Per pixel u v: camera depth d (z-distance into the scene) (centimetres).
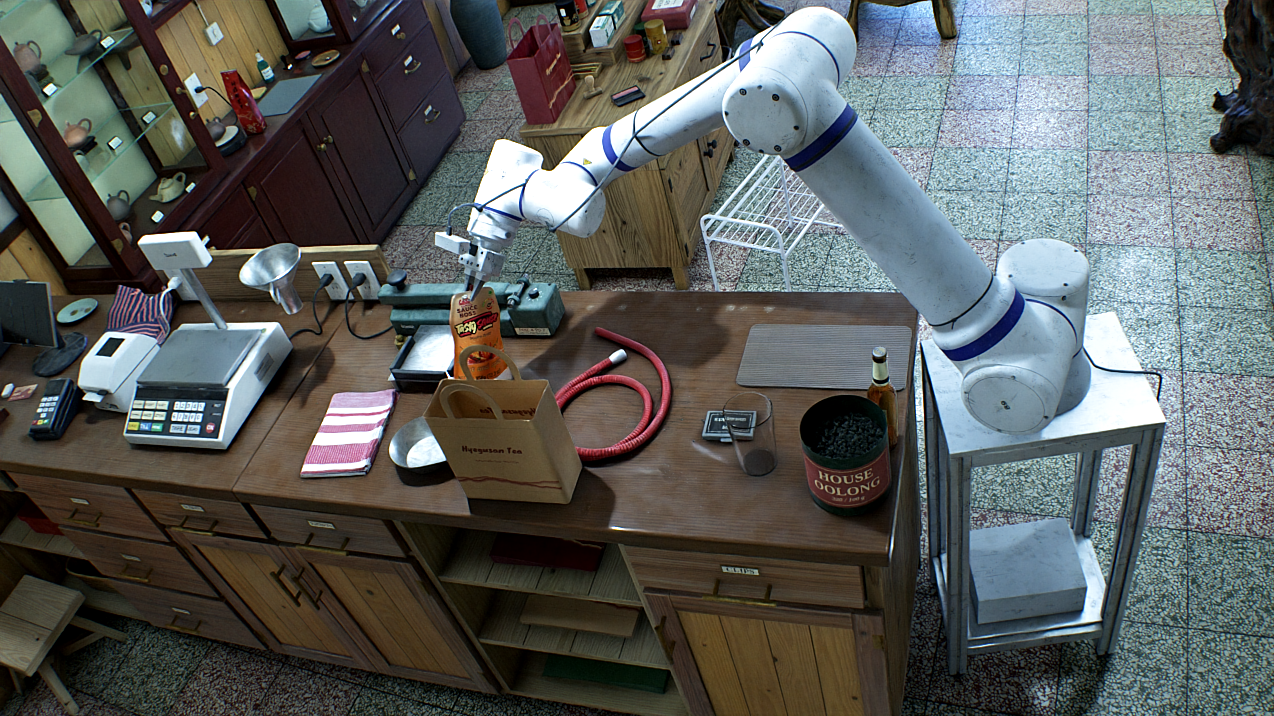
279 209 367.2
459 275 408.2
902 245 150.1
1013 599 219.7
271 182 362.3
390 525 201.7
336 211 400.1
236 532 223.4
